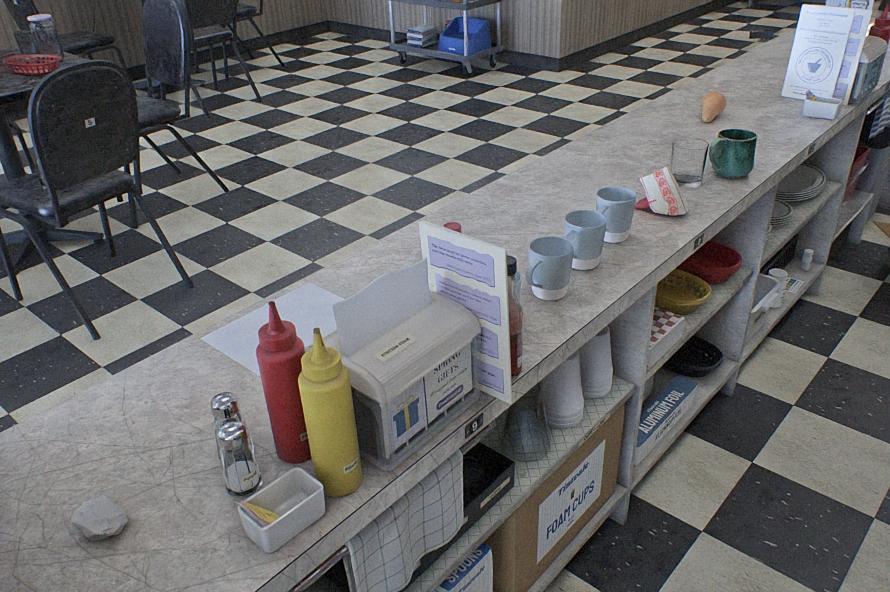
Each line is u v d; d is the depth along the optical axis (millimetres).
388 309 999
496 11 5519
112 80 2414
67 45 4617
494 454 1382
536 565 1538
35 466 1010
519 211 1642
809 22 2164
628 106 4664
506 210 1649
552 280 1291
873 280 2791
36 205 2517
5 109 5008
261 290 2888
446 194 3607
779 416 2167
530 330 1245
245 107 4932
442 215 1639
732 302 2113
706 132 2027
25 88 2717
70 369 2489
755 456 2033
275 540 863
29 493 967
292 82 5413
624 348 1605
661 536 1814
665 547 1785
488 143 4188
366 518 947
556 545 1588
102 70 2369
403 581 1084
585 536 1663
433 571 1228
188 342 1251
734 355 2181
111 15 5329
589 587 1698
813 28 2162
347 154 4119
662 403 1946
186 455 1017
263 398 1117
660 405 1939
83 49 4691
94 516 887
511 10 5428
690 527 1834
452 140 4251
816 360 2387
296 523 881
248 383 1149
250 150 4228
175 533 902
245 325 1289
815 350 2433
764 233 1964
